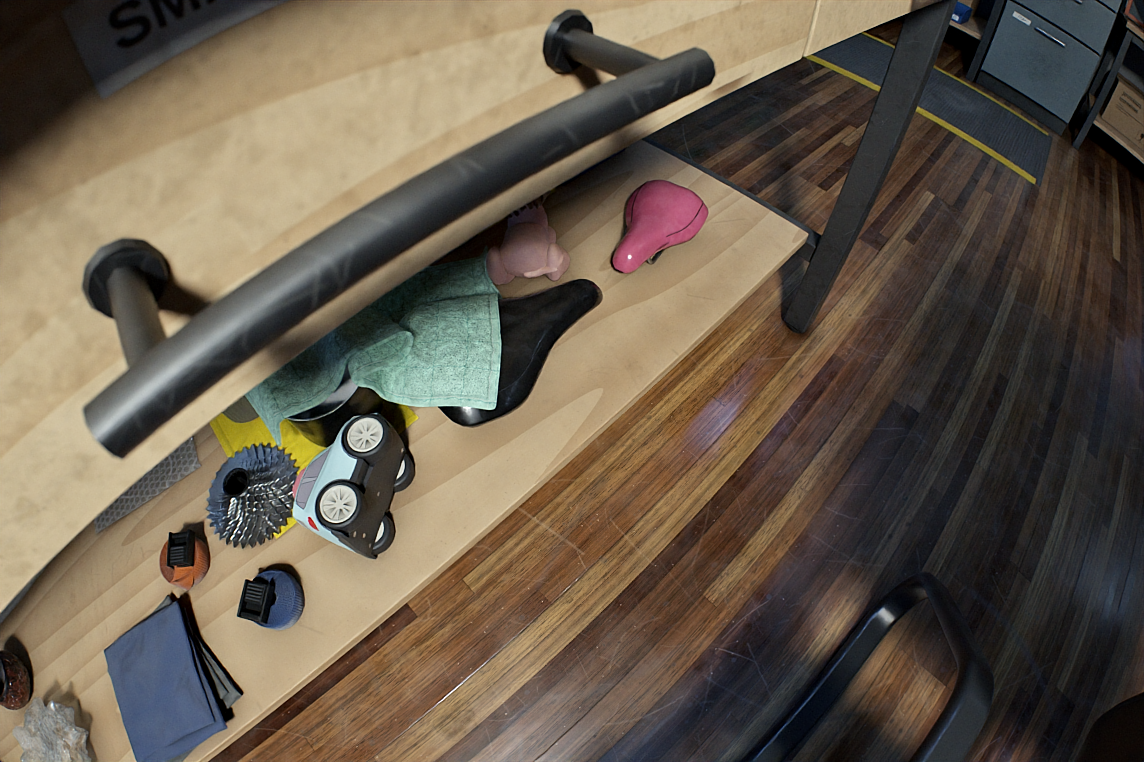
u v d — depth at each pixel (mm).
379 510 540
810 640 683
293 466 608
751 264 784
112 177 68
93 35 51
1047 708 556
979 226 1202
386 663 681
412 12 91
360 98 97
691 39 159
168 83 66
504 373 604
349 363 557
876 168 657
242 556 543
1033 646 624
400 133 110
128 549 537
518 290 760
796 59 221
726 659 678
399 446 576
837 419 889
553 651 694
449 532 565
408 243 83
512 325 640
